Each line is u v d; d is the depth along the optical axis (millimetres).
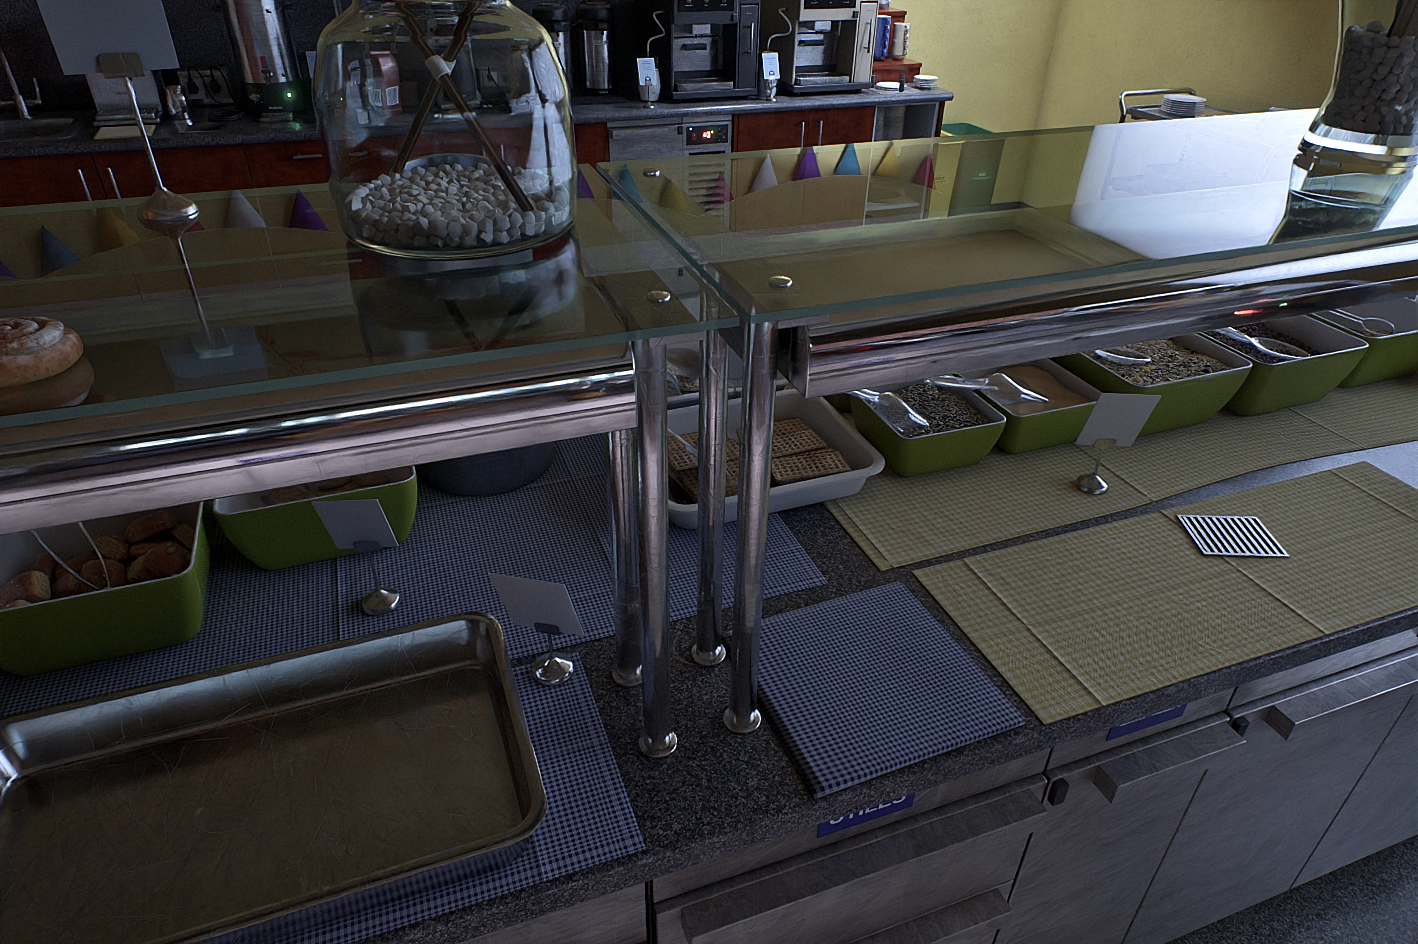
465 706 1017
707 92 3932
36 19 3467
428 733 983
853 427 1449
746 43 3889
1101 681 1068
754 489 820
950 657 1088
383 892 800
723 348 858
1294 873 1646
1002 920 1205
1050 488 1415
